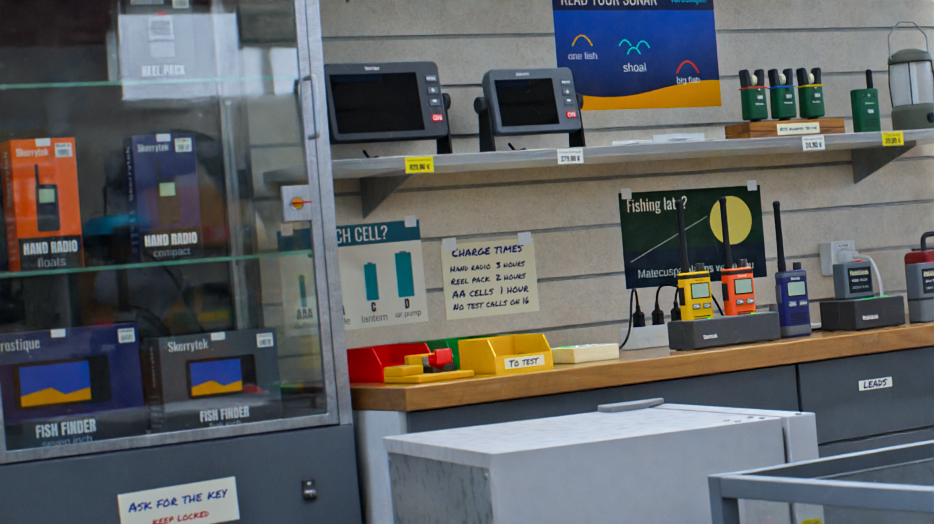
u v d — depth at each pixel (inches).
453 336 166.72
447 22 168.51
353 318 161.90
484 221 169.07
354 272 162.24
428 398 139.64
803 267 186.71
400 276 164.44
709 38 182.78
